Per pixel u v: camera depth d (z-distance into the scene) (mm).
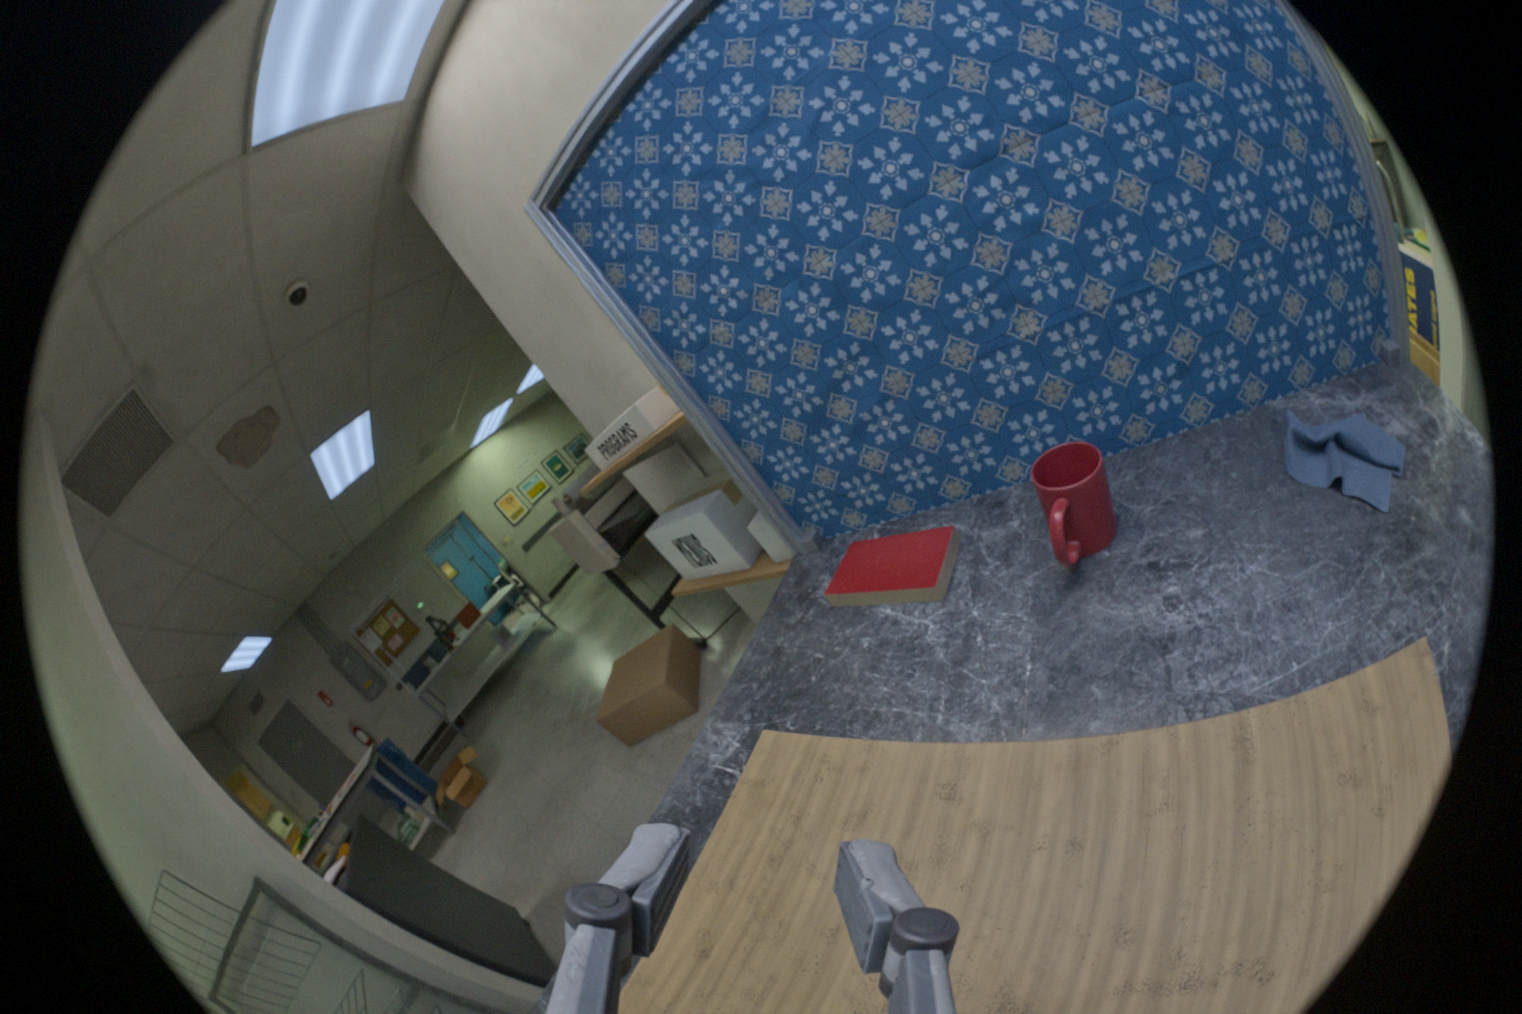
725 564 1156
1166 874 125
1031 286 387
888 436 601
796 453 693
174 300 377
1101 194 281
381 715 4210
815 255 476
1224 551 255
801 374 597
